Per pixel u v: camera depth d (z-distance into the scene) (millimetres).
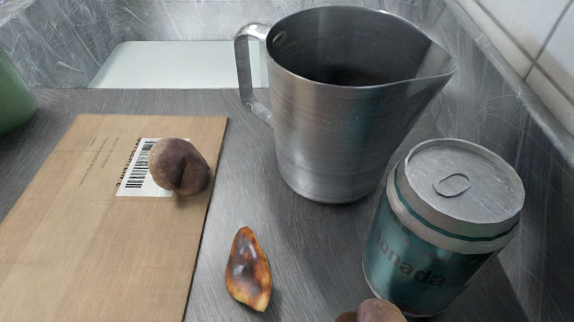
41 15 626
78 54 731
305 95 215
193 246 267
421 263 177
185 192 283
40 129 371
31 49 600
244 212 293
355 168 259
